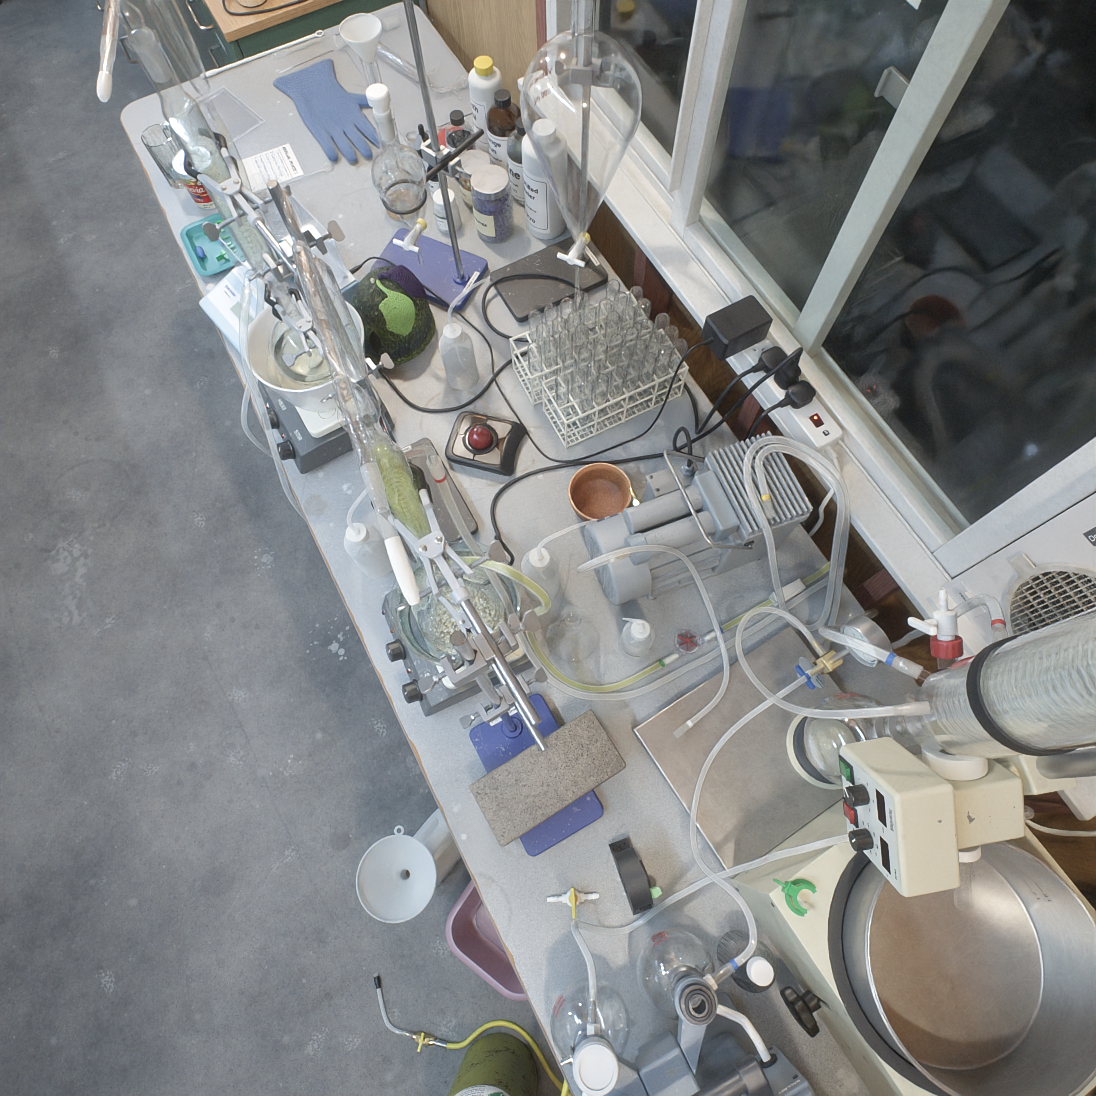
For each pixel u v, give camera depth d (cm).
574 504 123.0
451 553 64.1
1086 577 80.3
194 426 218.4
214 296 138.3
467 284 140.7
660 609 118.7
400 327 129.0
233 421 218.7
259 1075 159.0
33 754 184.7
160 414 220.1
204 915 170.6
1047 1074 74.4
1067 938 79.8
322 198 152.1
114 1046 161.5
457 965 165.9
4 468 214.5
